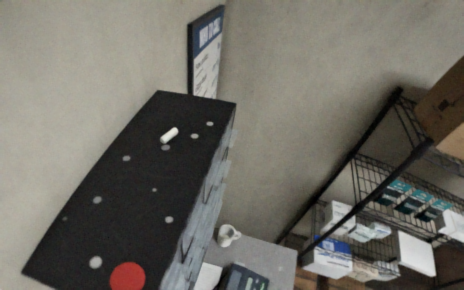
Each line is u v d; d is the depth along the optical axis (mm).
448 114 378
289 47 579
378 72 533
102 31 184
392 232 1149
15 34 111
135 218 224
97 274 196
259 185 1216
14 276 190
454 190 739
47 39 135
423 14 395
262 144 966
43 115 167
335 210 950
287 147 935
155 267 201
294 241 1618
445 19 394
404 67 486
